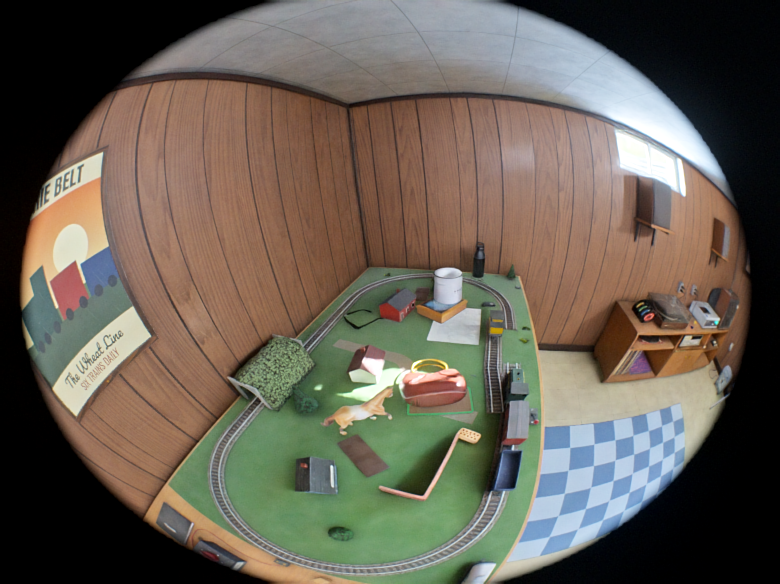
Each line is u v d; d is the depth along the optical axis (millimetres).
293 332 1139
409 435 627
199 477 384
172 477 328
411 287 1503
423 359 939
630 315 1149
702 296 835
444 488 434
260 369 737
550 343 1762
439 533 280
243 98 538
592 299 1443
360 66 606
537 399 671
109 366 307
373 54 488
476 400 722
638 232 1039
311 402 711
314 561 152
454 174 1333
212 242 672
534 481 382
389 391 645
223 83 403
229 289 770
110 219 302
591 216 1157
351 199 1519
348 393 803
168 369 518
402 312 1182
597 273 1334
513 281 1475
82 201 178
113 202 292
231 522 237
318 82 740
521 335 998
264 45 254
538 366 812
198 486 343
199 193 573
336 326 1188
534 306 1643
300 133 925
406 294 1232
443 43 367
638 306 1055
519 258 1498
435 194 1443
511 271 1463
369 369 809
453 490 423
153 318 485
